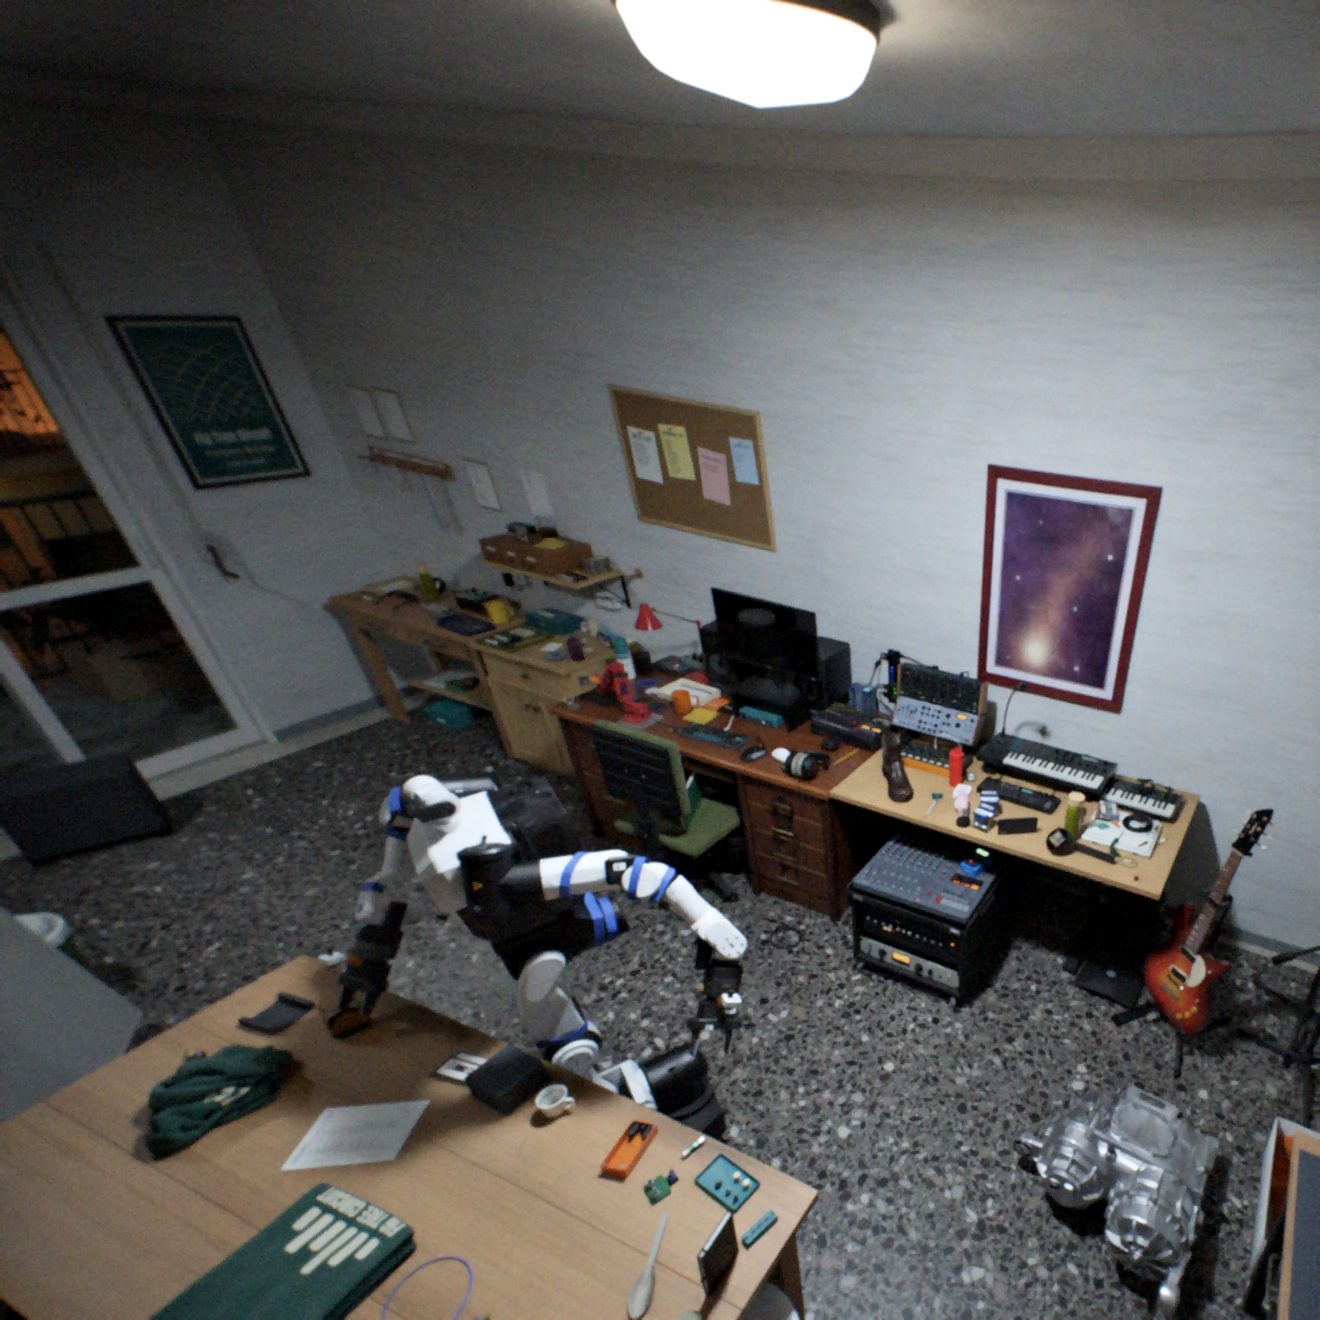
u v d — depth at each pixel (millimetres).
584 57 1894
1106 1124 2587
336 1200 1728
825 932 3581
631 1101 1963
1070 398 2830
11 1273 1646
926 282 2854
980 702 3355
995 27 1340
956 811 3138
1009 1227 2527
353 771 4496
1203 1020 2971
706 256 3153
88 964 3184
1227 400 2639
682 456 3638
